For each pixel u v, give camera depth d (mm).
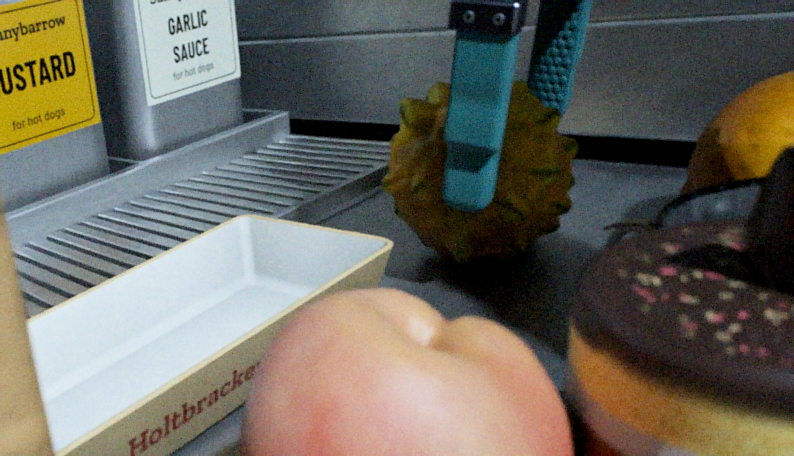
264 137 609
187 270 380
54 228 508
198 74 586
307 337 179
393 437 159
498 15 278
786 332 146
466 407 158
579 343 178
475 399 159
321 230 364
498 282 357
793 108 307
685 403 148
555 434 166
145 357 345
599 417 171
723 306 158
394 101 582
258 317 360
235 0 684
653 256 184
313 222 469
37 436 138
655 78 435
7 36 486
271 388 181
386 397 161
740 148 318
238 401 293
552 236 392
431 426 157
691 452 150
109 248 456
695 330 152
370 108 602
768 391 137
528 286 348
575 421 182
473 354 173
